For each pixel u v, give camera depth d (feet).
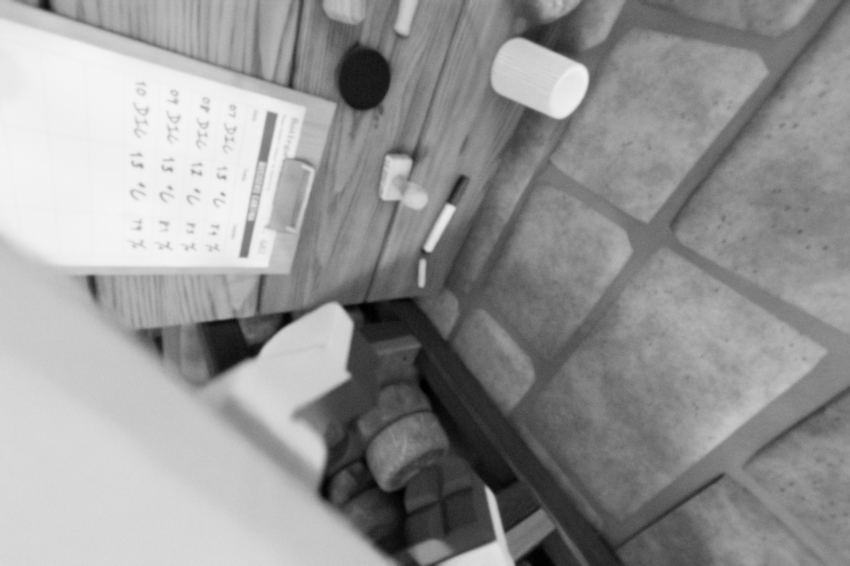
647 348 1.522
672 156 1.398
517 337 2.037
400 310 2.543
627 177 1.527
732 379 1.316
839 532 1.154
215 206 1.351
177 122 1.139
